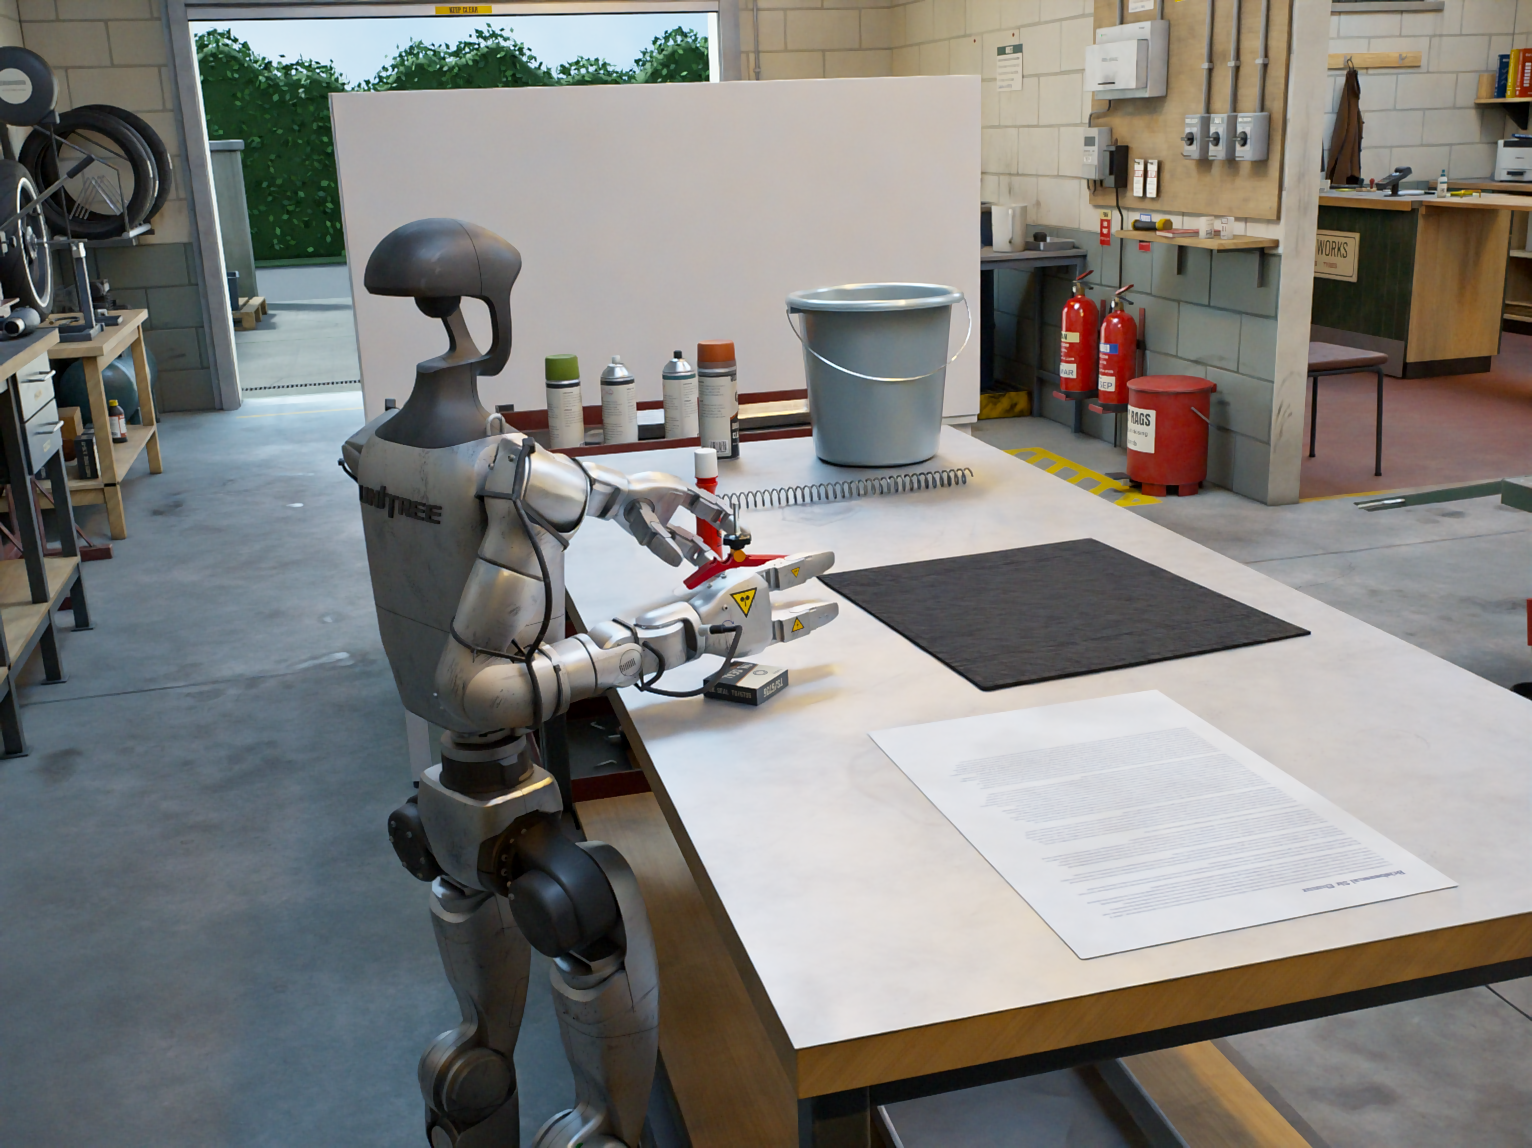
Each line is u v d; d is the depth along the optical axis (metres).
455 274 1.379
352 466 1.564
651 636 1.453
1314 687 1.466
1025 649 1.585
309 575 5.126
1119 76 6.002
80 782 3.514
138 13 7.817
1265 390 5.522
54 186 5.204
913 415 2.434
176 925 2.853
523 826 1.537
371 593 4.898
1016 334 7.591
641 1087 1.600
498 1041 1.755
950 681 1.515
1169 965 0.998
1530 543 4.997
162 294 8.201
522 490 1.330
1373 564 4.829
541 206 3.121
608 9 8.341
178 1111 2.303
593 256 3.174
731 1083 1.894
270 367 9.913
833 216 3.275
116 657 4.368
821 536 2.064
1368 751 1.317
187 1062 2.425
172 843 3.190
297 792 3.418
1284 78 5.179
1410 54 9.723
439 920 1.713
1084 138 6.477
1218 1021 1.063
